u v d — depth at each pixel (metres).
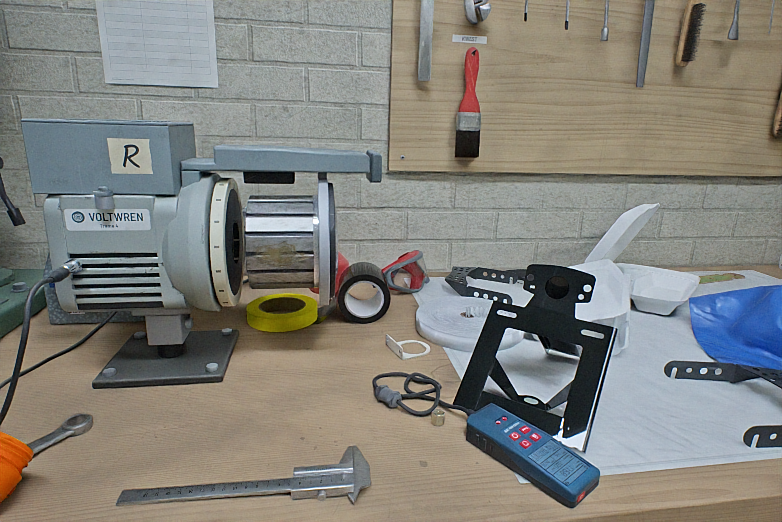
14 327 0.777
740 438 0.559
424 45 0.975
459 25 1.003
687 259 1.271
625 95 1.102
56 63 0.920
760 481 0.492
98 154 0.555
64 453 0.500
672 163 1.167
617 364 0.726
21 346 0.472
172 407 0.585
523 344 0.783
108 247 0.577
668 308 0.904
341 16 0.980
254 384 0.642
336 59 1.000
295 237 0.619
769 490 0.480
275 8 0.956
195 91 0.972
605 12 1.004
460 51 1.017
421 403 0.610
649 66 1.093
